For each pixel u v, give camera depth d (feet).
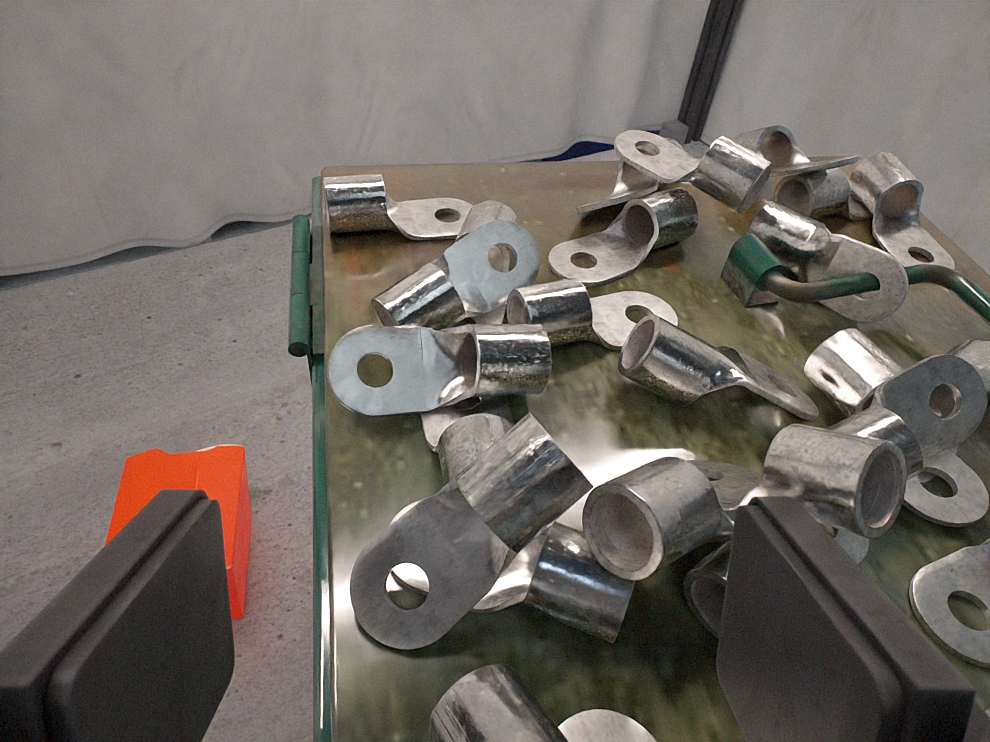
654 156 0.737
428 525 0.419
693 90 3.219
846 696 0.225
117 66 2.021
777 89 3.009
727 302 0.679
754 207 0.812
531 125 2.998
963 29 2.364
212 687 0.311
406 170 0.808
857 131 2.760
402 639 0.411
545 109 2.972
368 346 0.529
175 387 2.005
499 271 0.656
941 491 0.533
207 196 2.453
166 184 2.295
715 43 3.013
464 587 0.411
